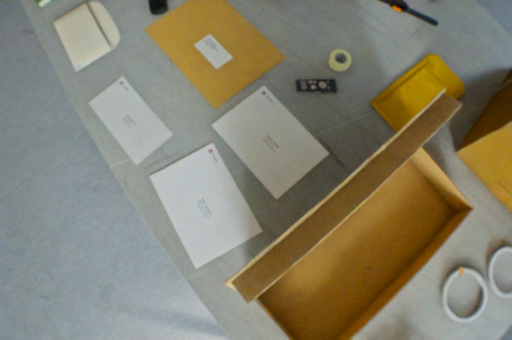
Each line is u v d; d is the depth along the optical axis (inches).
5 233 53.85
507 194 26.80
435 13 34.41
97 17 32.07
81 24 31.45
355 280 25.75
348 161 28.74
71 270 52.98
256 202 27.36
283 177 27.97
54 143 59.40
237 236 26.43
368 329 24.80
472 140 26.87
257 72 30.65
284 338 24.39
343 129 29.57
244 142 28.70
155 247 55.10
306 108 29.98
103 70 30.25
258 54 31.23
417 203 27.77
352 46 32.24
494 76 32.44
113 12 32.33
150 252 54.81
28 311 50.21
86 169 58.30
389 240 26.77
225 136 28.77
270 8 33.12
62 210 55.88
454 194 26.39
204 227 26.51
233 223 26.71
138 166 27.73
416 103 30.26
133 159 27.81
